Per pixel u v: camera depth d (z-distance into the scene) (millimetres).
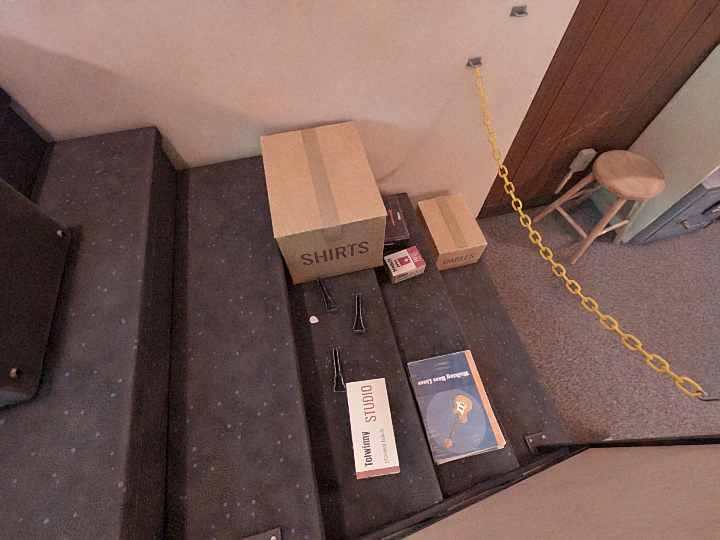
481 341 1390
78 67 843
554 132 1464
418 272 1330
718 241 1829
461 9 941
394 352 1018
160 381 779
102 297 730
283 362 832
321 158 1034
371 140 1261
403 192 1567
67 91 883
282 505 688
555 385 1470
